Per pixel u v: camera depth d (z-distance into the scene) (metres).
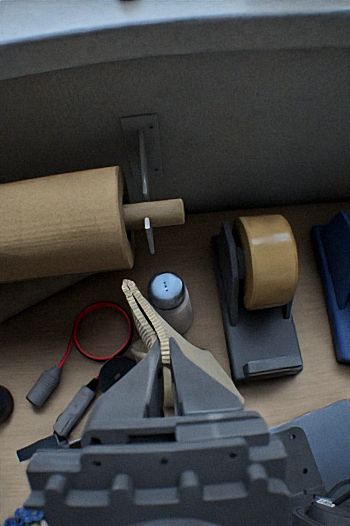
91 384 0.368
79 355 0.400
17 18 0.216
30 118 0.306
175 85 0.293
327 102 0.320
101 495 0.084
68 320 0.421
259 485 0.080
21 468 0.341
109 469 0.085
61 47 0.210
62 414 0.352
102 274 0.448
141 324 0.189
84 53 0.217
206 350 0.365
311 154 0.397
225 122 0.341
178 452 0.084
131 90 0.293
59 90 0.281
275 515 0.082
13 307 0.397
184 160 0.393
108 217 0.254
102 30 0.203
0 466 0.342
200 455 0.084
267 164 0.411
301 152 0.393
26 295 0.399
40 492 0.085
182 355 0.150
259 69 0.281
